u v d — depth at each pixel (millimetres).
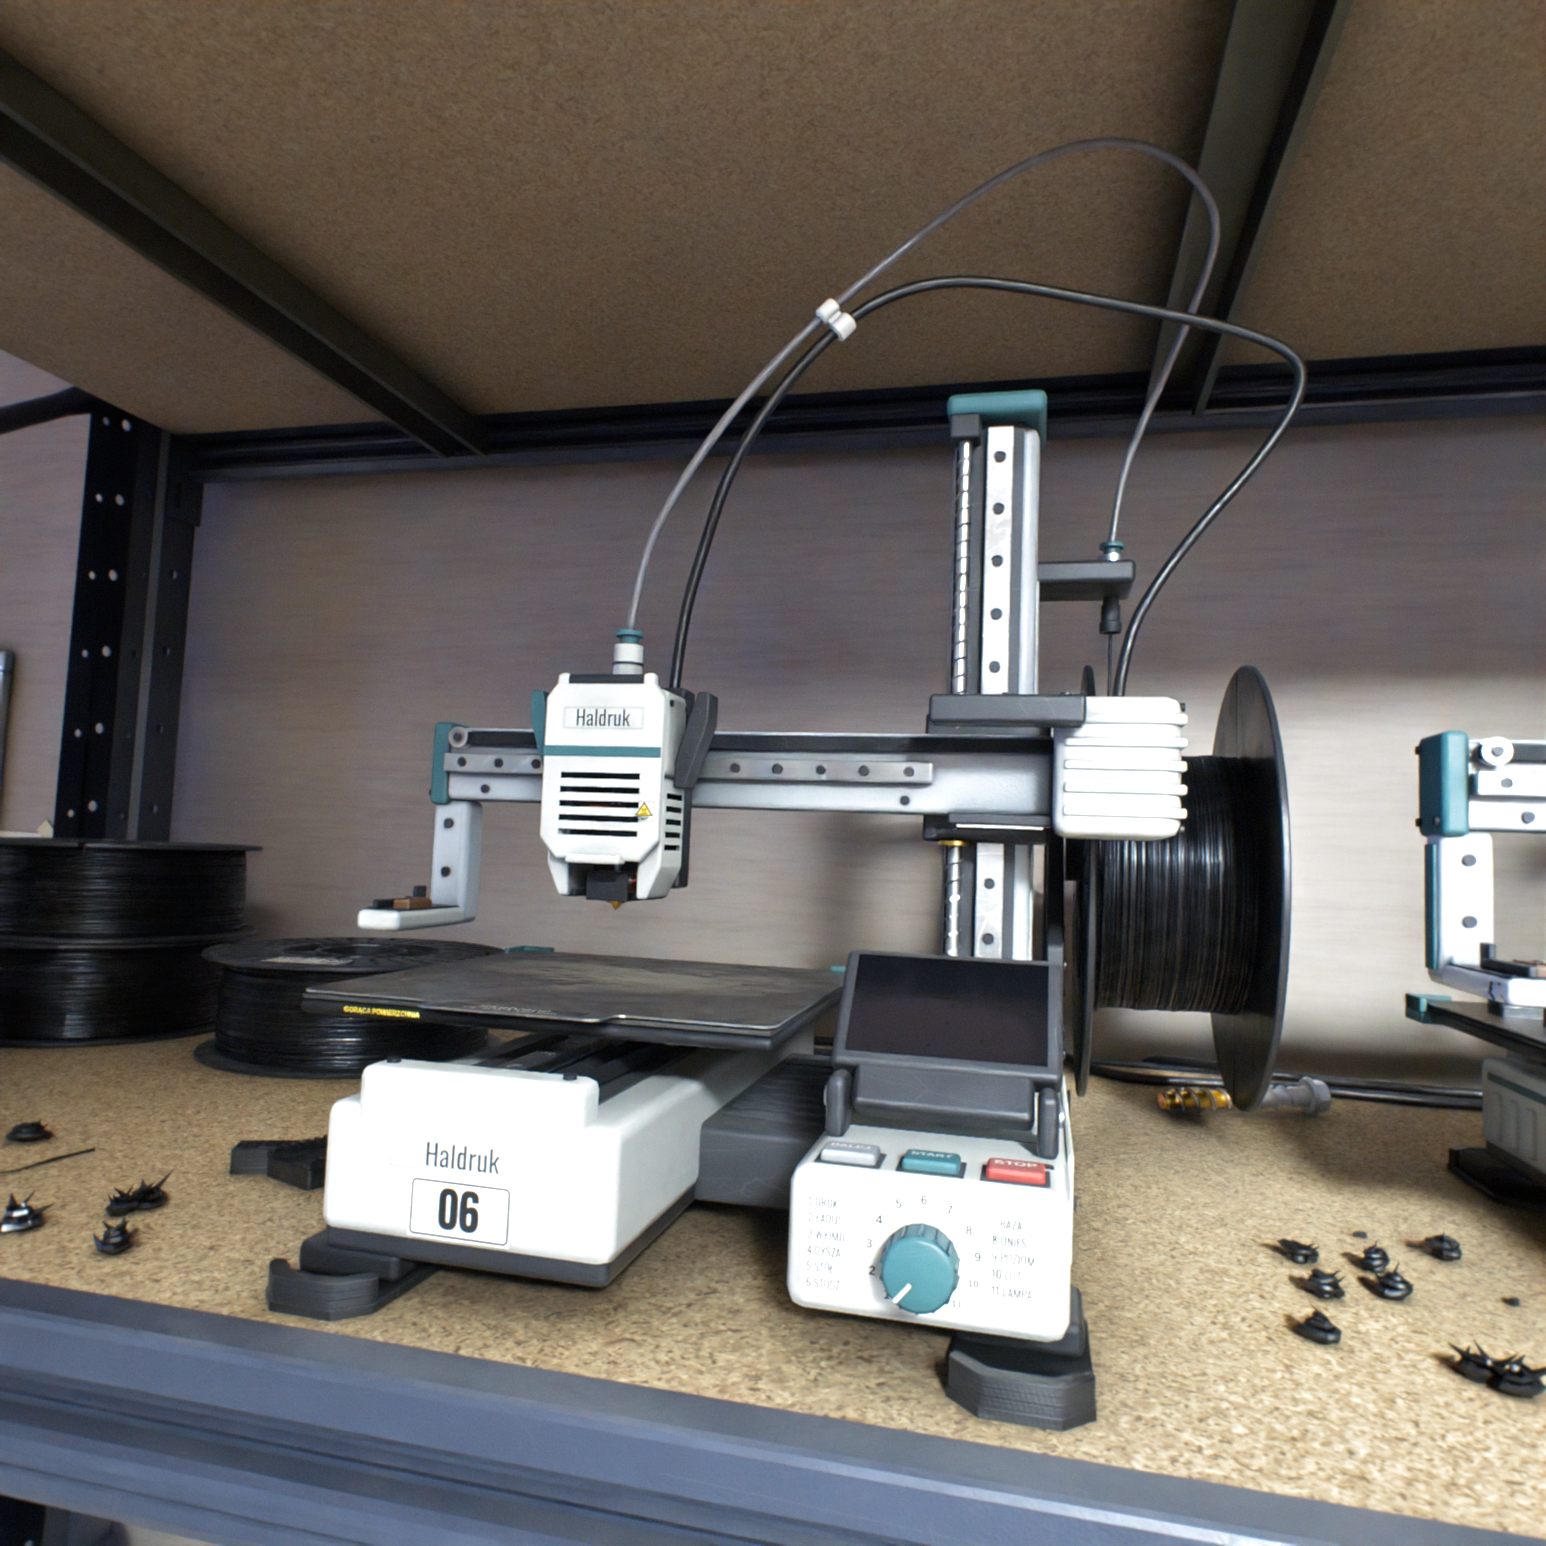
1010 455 507
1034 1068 358
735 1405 288
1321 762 848
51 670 1157
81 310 789
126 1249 381
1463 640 831
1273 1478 267
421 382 877
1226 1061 636
